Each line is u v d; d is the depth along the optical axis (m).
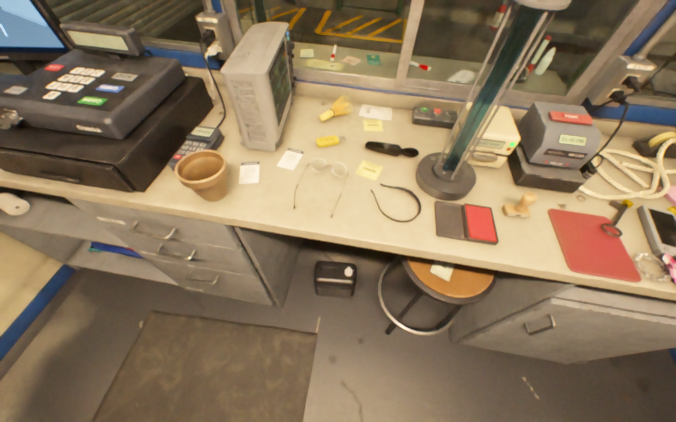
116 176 0.616
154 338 1.285
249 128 0.730
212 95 0.892
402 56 0.833
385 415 1.146
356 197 0.697
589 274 0.585
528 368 1.271
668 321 0.708
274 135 0.738
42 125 0.638
